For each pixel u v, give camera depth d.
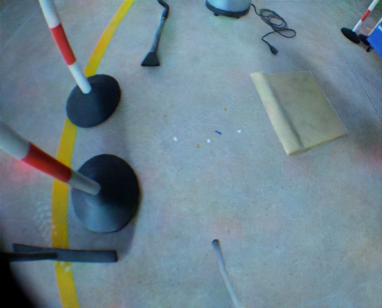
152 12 0.948
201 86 0.810
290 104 0.972
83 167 0.368
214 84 0.849
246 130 0.784
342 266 0.575
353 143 1.008
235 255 0.480
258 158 0.732
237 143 0.731
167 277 0.345
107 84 0.550
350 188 0.822
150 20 0.902
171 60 0.815
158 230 0.422
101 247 0.288
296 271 0.513
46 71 0.414
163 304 0.282
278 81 1.036
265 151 0.764
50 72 0.428
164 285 0.324
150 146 0.562
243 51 1.074
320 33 1.684
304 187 0.737
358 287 0.529
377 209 0.806
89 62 0.576
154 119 0.623
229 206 0.575
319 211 0.696
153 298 0.280
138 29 0.823
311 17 1.852
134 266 0.314
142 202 0.445
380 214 0.795
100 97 0.502
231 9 1.122
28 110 0.300
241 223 0.556
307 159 0.825
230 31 1.141
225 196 0.590
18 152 0.089
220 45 1.023
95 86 0.495
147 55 0.730
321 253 0.586
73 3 0.662
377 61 1.925
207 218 0.519
